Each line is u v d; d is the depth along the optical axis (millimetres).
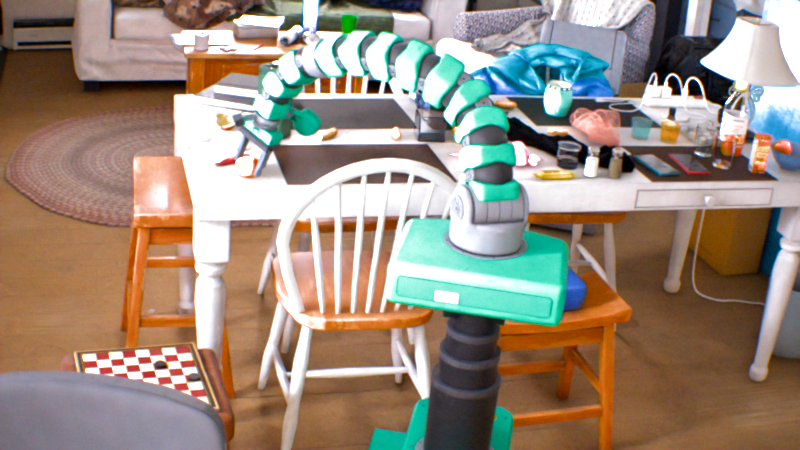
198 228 2806
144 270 3042
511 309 2316
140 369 2628
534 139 3264
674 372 3594
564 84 3574
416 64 2438
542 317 2313
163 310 3698
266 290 3903
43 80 5990
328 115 3360
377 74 2507
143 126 5366
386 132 3264
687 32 5672
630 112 3687
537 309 2306
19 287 3740
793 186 3216
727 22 5846
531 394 3408
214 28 5825
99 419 1773
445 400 2522
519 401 3365
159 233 3024
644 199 3091
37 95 5734
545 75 3863
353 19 5233
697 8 5565
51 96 5733
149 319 3099
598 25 5450
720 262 4344
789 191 3219
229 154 2929
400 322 2861
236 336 3586
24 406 1757
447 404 2522
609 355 3032
